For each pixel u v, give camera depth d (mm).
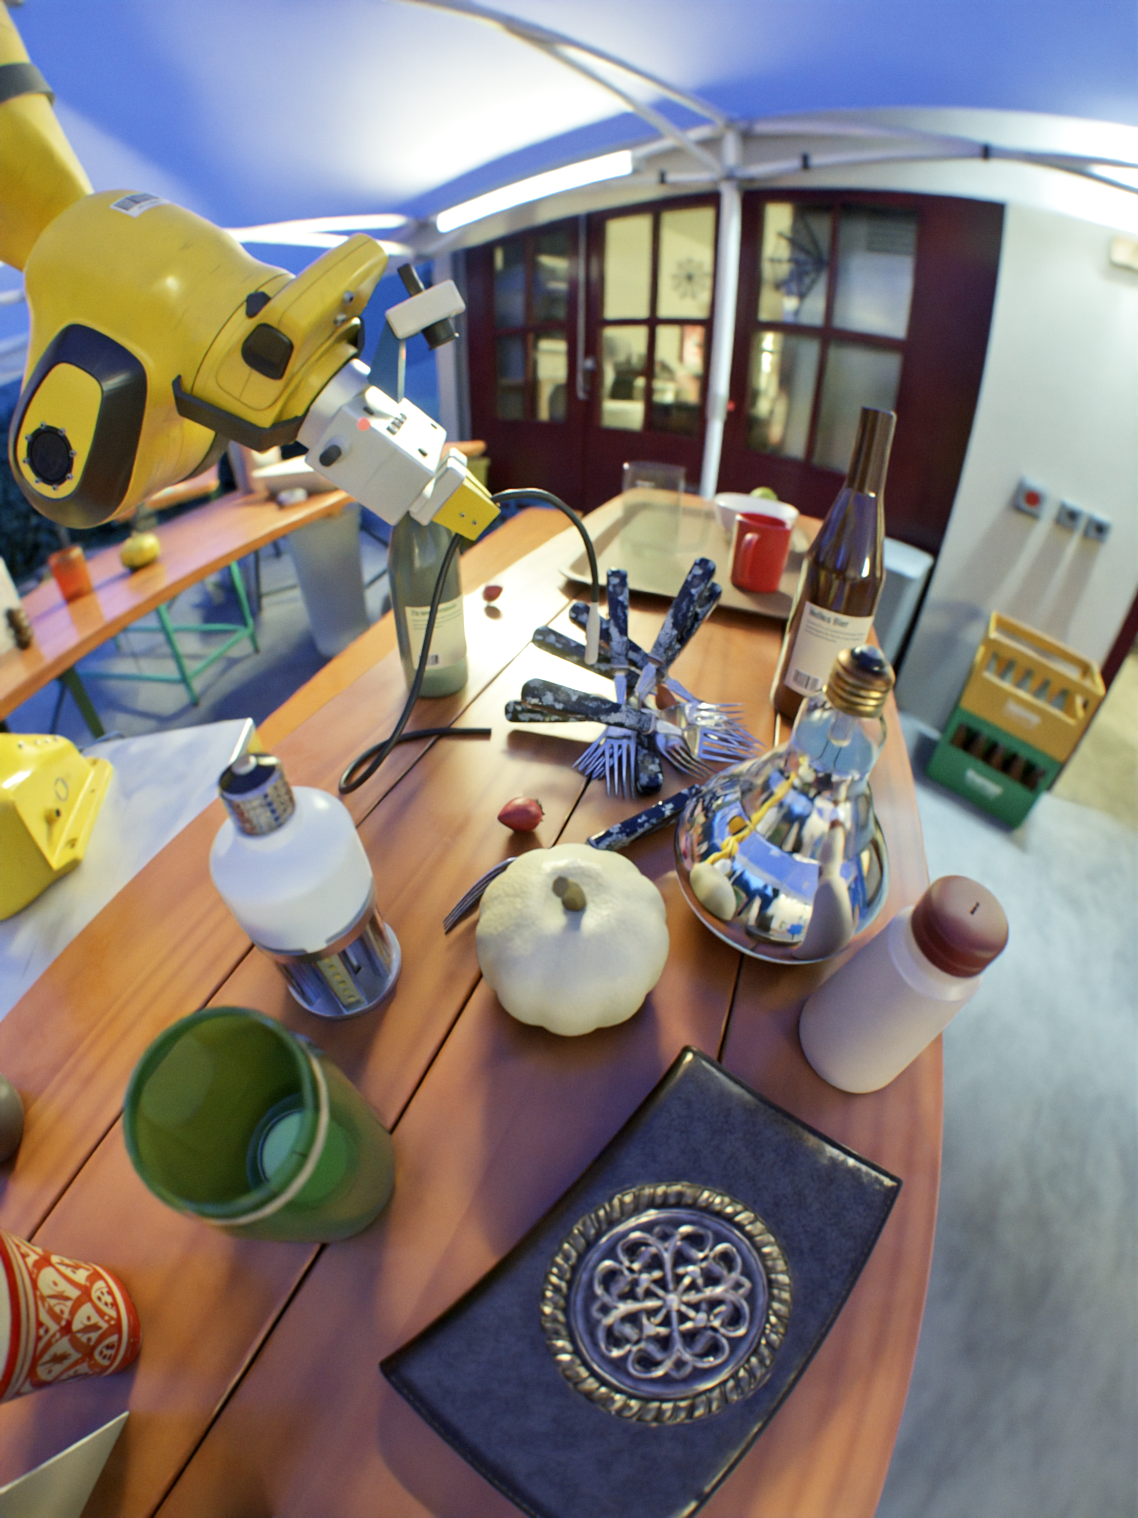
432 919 280
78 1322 79
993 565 1343
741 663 501
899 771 377
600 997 199
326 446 191
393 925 276
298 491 1136
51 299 122
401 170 1473
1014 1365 344
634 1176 165
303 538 1758
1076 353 792
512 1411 97
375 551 3262
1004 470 1165
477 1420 94
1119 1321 310
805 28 441
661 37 604
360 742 400
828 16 379
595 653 350
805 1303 119
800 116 779
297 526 1057
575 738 404
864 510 311
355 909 201
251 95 839
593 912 214
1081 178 397
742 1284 128
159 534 1103
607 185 1300
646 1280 133
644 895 225
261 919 175
